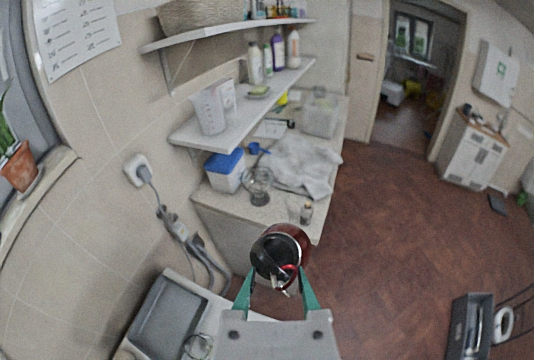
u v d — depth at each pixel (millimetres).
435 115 3032
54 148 319
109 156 401
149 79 451
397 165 2057
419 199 1680
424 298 1009
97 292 375
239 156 728
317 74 1353
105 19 241
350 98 2084
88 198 357
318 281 1289
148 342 386
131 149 466
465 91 1267
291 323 91
